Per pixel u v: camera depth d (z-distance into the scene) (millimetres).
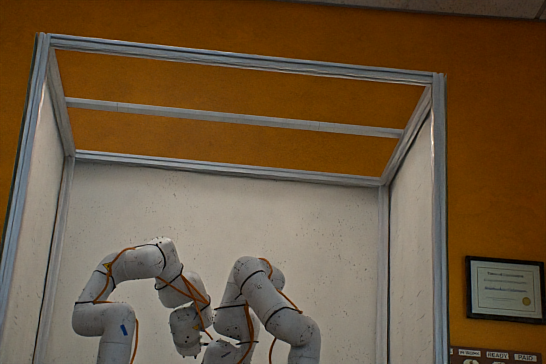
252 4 4552
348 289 3330
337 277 3342
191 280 2749
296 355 2484
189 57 2714
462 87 4461
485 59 4524
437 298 2520
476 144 4357
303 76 4428
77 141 4233
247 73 4414
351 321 3289
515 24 4604
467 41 4554
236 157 4255
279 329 2435
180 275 2722
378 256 3351
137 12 4493
